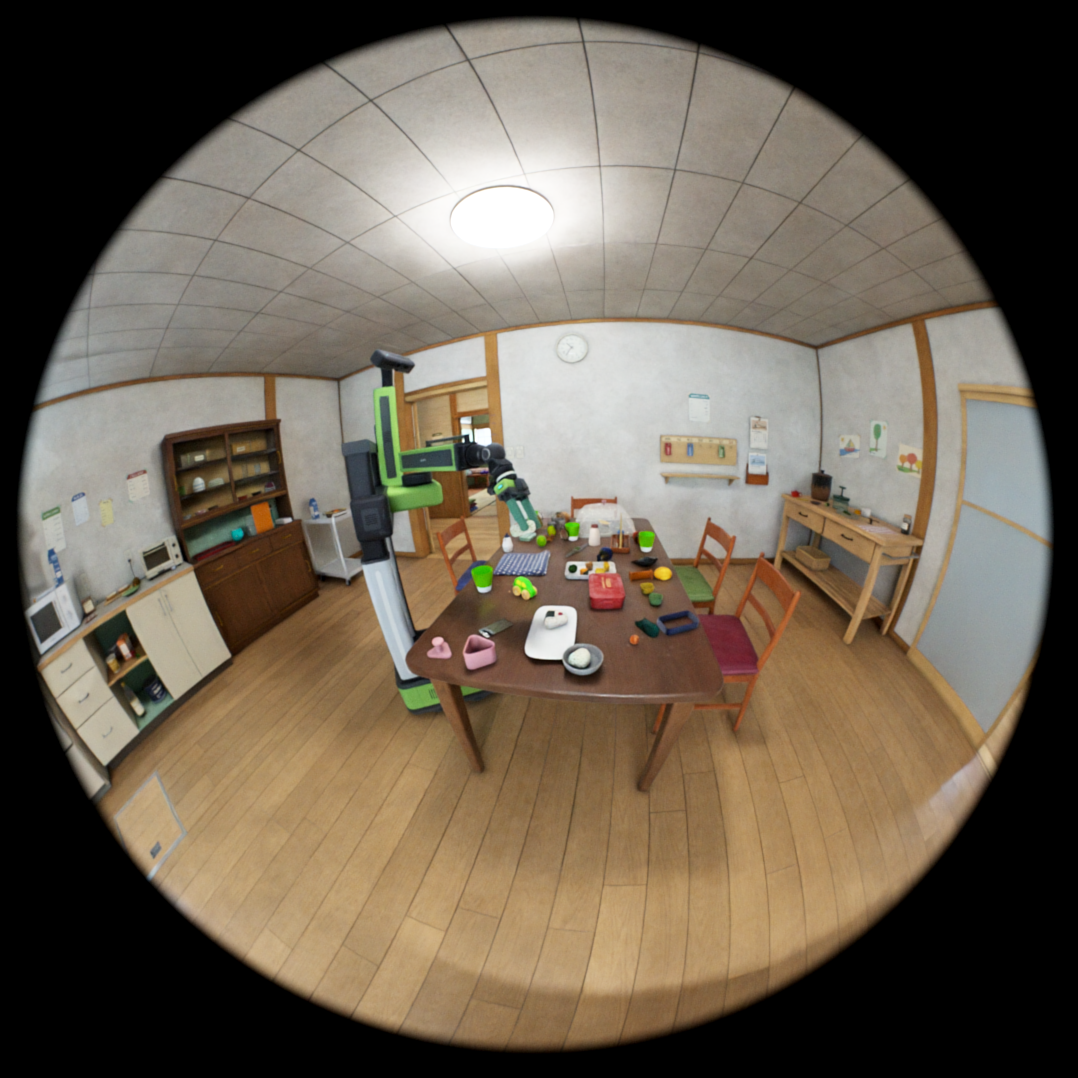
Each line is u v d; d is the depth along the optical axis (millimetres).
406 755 1063
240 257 447
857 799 340
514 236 970
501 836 714
